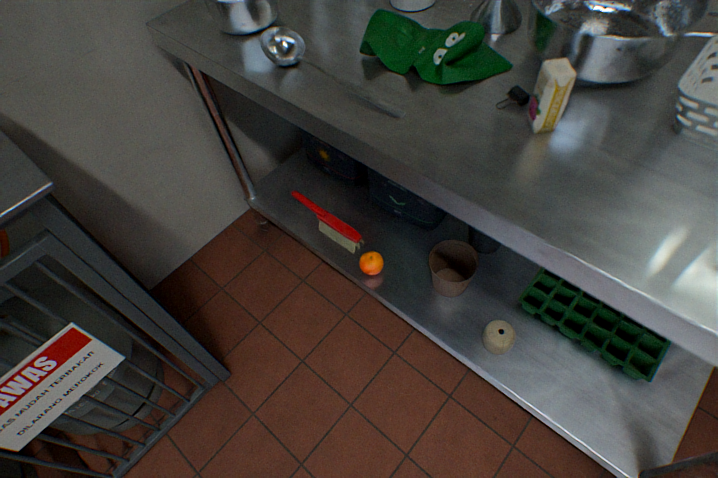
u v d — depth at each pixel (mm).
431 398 1226
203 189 1460
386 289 1212
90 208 1186
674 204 575
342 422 1209
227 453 1188
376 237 1316
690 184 592
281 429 1212
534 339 1096
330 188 1445
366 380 1270
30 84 935
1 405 749
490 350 1066
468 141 674
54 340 763
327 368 1300
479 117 703
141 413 1236
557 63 602
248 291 1475
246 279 1503
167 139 1258
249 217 1662
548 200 596
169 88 1182
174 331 1003
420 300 1184
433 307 1169
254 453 1182
